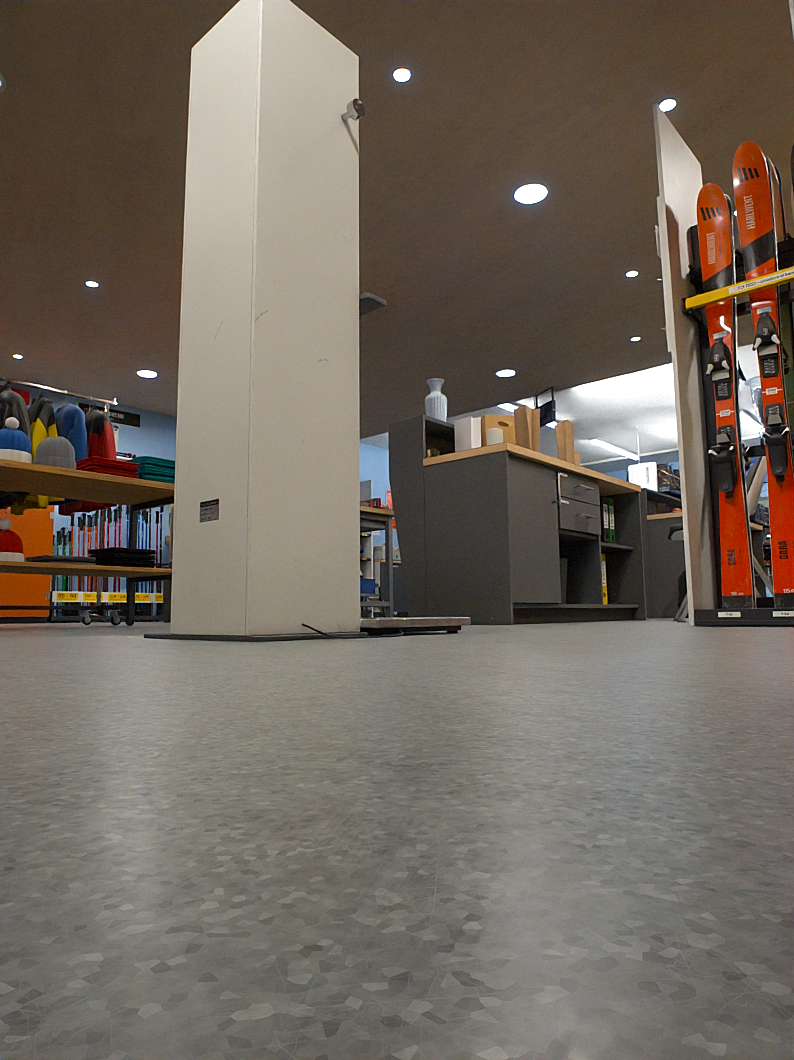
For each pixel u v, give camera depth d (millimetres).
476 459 3417
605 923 121
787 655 821
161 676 637
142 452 7643
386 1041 88
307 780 231
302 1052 86
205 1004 97
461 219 4046
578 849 160
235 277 1626
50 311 5187
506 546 3257
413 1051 86
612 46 2785
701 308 2708
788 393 2558
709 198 2625
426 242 4297
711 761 251
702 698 433
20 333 5579
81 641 1562
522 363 6414
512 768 246
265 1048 87
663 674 602
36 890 138
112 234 4150
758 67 2888
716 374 2500
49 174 3563
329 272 1755
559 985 101
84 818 188
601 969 105
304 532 1613
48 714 390
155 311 5223
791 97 3060
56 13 2588
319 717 374
